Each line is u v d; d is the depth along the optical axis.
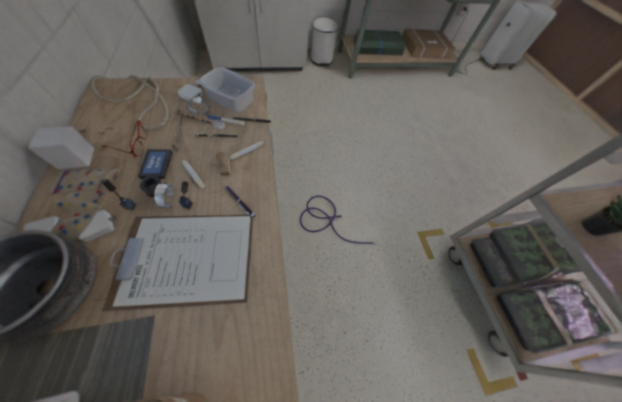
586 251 0.861
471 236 1.424
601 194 1.013
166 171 0.694
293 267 1.429
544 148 2.203
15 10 0.637
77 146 0.654
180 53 1.937
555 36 2.850
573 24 2.678
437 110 2.356
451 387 1.190
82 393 0.435
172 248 0.582
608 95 2.462
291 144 1.945
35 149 0.602
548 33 2.916
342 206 1.682
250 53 2.194
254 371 0.475
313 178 1.786
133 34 1.231
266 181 0.715
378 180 1.832
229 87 0.928
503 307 1.205
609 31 2.410
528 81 2.803
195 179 0.680
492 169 2.002
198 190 0.678
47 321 0.448
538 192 0.964
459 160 2.023
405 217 1.681
